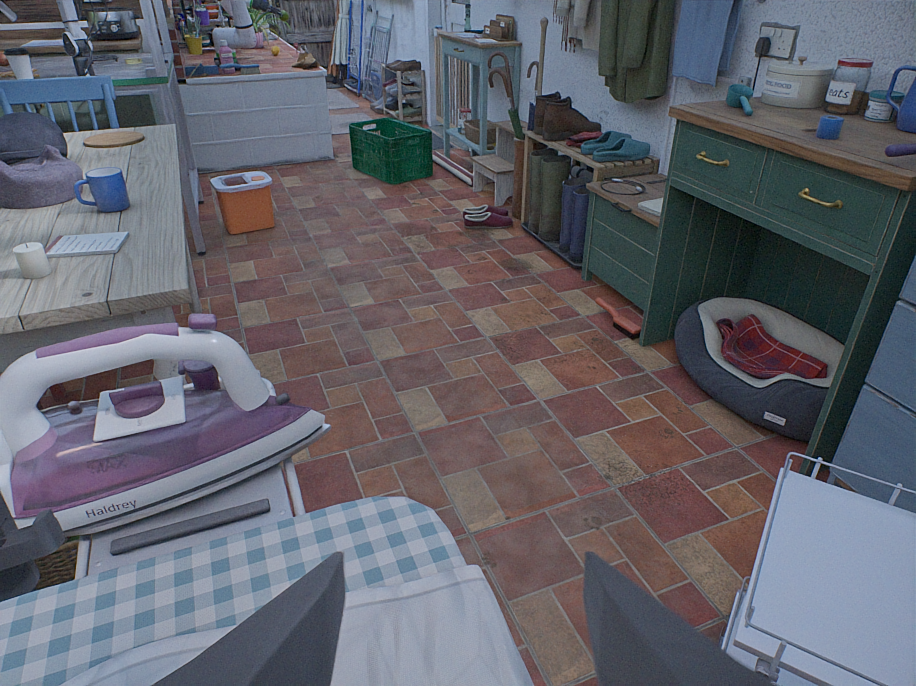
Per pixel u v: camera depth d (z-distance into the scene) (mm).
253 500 550
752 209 1814
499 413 2100
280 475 577
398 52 6063
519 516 1716
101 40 3608
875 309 1559
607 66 2782
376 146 4201
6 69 2946
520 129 3412
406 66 5425
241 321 2634
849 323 2126
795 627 950
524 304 2756
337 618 112
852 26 1935
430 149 4279
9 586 298
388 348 2449
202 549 487
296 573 468
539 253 3228
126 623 433
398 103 5531
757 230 2389
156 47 2708
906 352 1412
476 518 1709
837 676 885
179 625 432
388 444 1968
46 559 1449
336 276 3000
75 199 1658
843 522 1126
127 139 2152
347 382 2254
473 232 3469
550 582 1534
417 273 3027
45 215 1556
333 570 109
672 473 1856
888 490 1521
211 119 4301
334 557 115
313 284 2927
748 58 2315
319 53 7437
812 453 1788
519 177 3513
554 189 3175
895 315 1419
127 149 2087
